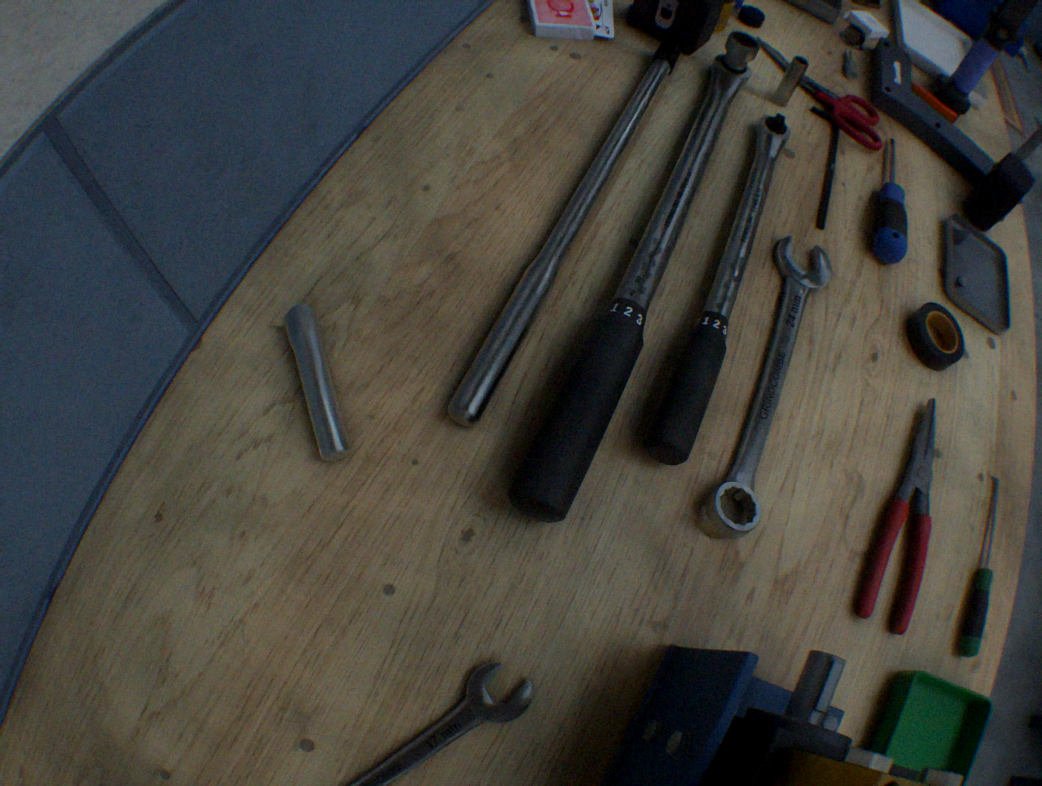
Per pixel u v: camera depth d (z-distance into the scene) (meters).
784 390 0.424
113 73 0.220
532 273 0.416
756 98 0.537
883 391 0.431
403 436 0.394
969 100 0.604
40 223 0.225
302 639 0.346
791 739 0.226
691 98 0.525
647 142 0.497
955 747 0.329
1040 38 2.628
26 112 0.183
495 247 0.447
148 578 0.349
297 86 0.368
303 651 0.343
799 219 0.483
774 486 0.398
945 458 0.415
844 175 0.511
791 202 0.489
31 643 0.327
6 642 0.296
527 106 0.502
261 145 0.369
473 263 0.441
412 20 0.452
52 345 0.270
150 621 0.339
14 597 0.297
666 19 0.524
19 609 0.305
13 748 0.290
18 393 0.256
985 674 0.353
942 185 0.530
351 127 0.467
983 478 0.412
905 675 0.341
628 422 0.407
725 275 0.426
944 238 0.500
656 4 0.516
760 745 0.233
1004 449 0.423
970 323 0.466
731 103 0.511
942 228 0.505
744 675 0.255
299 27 0.330
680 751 0.257
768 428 0.405
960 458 0.416
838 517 0.393
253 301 0.420
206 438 0.384
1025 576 1.290
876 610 0.371
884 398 0.429
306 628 0.348
